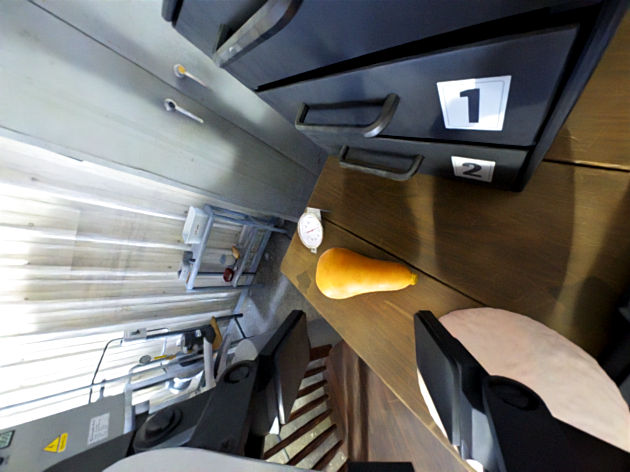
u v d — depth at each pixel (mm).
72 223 926
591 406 77
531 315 149
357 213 278
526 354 93
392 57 172
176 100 696
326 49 103
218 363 631
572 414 76
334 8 79
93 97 568
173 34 619
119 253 1108
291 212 1303
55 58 495
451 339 64
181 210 1229
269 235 1770
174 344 1626
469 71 79
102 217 993
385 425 491
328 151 299
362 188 279
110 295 1166
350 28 84
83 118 573
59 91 522
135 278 1219
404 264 222
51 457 659
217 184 919
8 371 984
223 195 960
